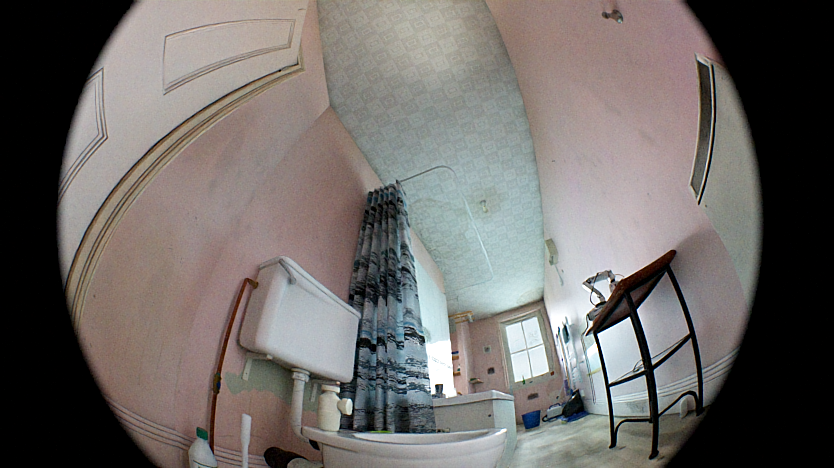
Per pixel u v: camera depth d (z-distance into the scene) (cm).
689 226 35.3
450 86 179.9
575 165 133.0
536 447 98.1
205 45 37.4
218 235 66.9
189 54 32.5
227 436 33.2
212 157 61.9
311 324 77.3
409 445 29.5
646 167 56.9
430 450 27.9
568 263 214.2
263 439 44.8
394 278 131.5
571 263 203.3
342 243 149.0
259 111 88.8
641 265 74.4
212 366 45.9
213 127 59.7
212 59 45.2
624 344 91.9
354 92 182.3
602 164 95.4
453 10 131.0
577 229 165.8
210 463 14.5
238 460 28.3
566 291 242.2
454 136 213.1
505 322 466.4
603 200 106.9
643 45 26.9
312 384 81.3
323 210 140.8
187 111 43.8
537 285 401.0
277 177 109.6
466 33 145.2
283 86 106.9
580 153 118.5
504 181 246.7
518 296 424.6
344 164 184.1
